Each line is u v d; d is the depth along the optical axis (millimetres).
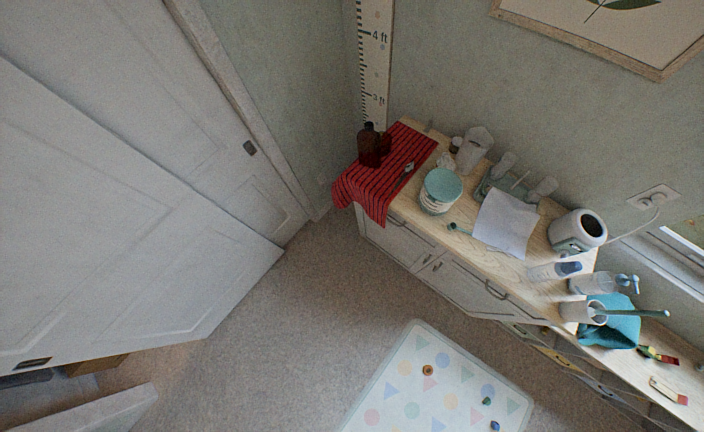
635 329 639
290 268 1546
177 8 386
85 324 582
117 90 415
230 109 692
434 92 789
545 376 1155
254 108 706
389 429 1074
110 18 343
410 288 1465
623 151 485
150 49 423
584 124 513
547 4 383
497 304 837
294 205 1418
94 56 353
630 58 350
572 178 648
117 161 466
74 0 289
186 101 565
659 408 764
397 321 1369
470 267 748
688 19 265
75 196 424
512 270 640
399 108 982
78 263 493
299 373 1230
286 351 1291
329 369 1242
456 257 766
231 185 892
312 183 1356
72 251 468
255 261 1327
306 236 1657
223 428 1074
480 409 1097
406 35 673
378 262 1555
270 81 706
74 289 514
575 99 488
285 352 1288
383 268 1535
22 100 285
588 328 718
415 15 599
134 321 755
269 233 1358
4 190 316
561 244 604
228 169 832
